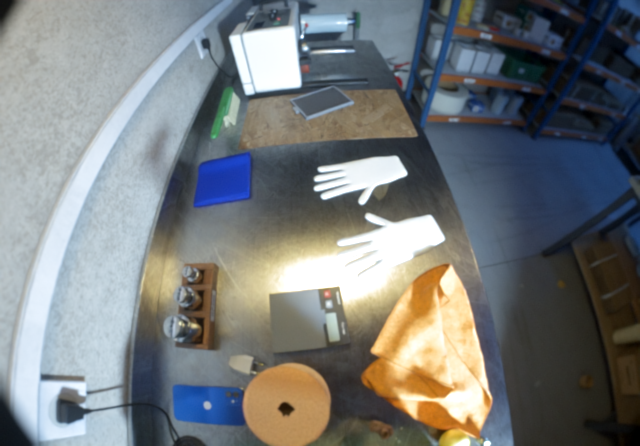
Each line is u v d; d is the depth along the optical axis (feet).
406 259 1.522
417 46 5.278
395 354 1.195
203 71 2.301
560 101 4.713
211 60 2.484
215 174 1.909
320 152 2.045
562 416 2.362
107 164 1.065
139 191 1.364
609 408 2.121
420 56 5.535
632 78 3.747
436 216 1.697
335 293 1.360
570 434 2.118
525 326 3.402
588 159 5.696
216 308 1.377
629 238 3.407
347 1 4.359
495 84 4.832
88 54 0.800
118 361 0.921
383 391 1.051
